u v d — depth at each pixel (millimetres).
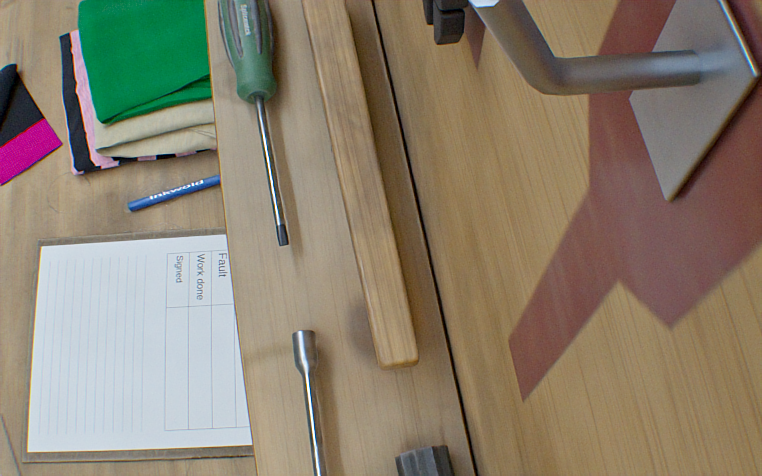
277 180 489
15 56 892
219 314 768
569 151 205
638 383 181
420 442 443
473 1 101
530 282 265
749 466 131
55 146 840
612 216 181
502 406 344
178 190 814
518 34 106
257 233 491
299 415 448
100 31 857
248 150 514
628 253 175
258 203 500
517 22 104
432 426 447
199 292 777
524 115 240
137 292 775
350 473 435
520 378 300
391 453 440
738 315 129
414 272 484
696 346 147
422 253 489
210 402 734
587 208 197
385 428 446
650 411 175
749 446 130
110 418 724
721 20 114
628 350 184
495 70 265
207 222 811
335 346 464
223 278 783
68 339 754
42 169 832
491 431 380
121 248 793
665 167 144
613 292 189
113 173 832
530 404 292
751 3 109
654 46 144
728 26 113
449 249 420
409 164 524
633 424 187
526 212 257
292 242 490
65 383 736
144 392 735
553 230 230
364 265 446
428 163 443
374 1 568
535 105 227
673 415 162
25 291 777
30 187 823
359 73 498
